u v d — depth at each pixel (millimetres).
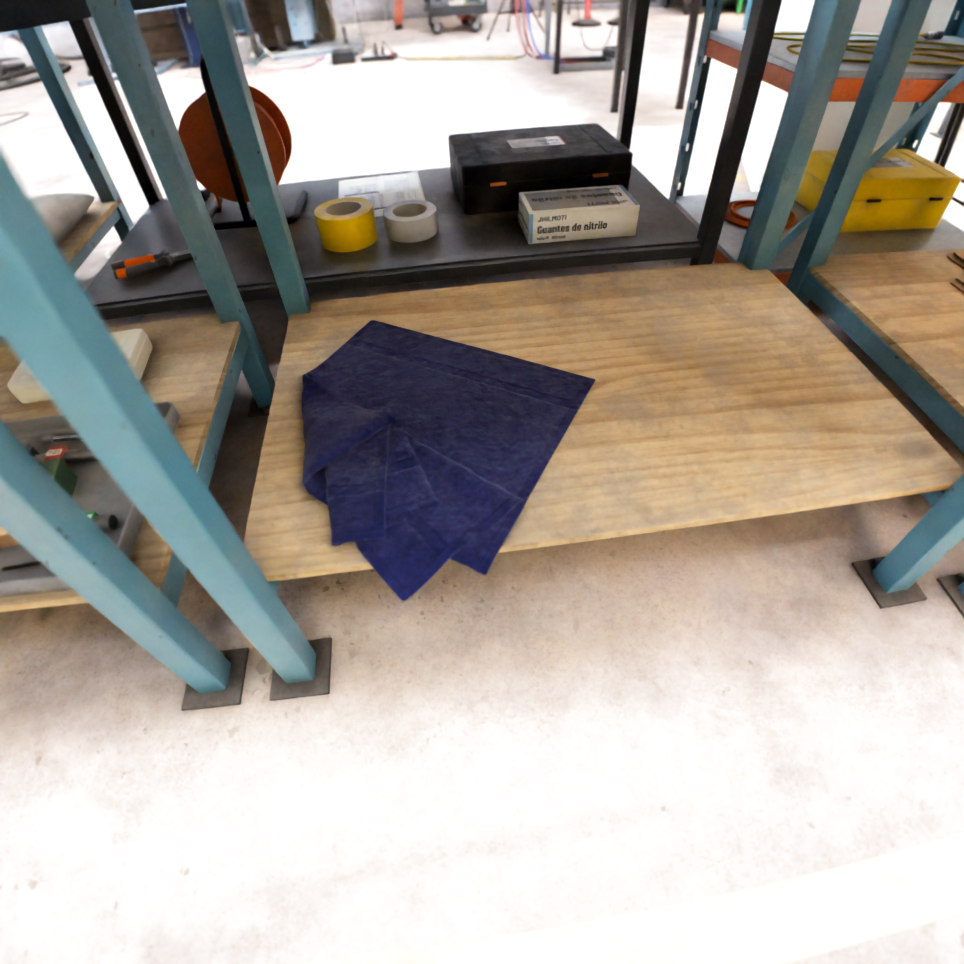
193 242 828
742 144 945
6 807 612
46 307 286
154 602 561
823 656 702
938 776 592
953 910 503
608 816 592
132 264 1111
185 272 1105
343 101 2829
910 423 699
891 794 584
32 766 645
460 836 586
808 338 836
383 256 1104
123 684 718
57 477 643
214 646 753
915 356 797
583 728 659
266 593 575
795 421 710
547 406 744
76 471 699
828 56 728
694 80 1199
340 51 3542
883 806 577
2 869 567
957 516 622
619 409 739
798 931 507
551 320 895
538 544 602
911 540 697
